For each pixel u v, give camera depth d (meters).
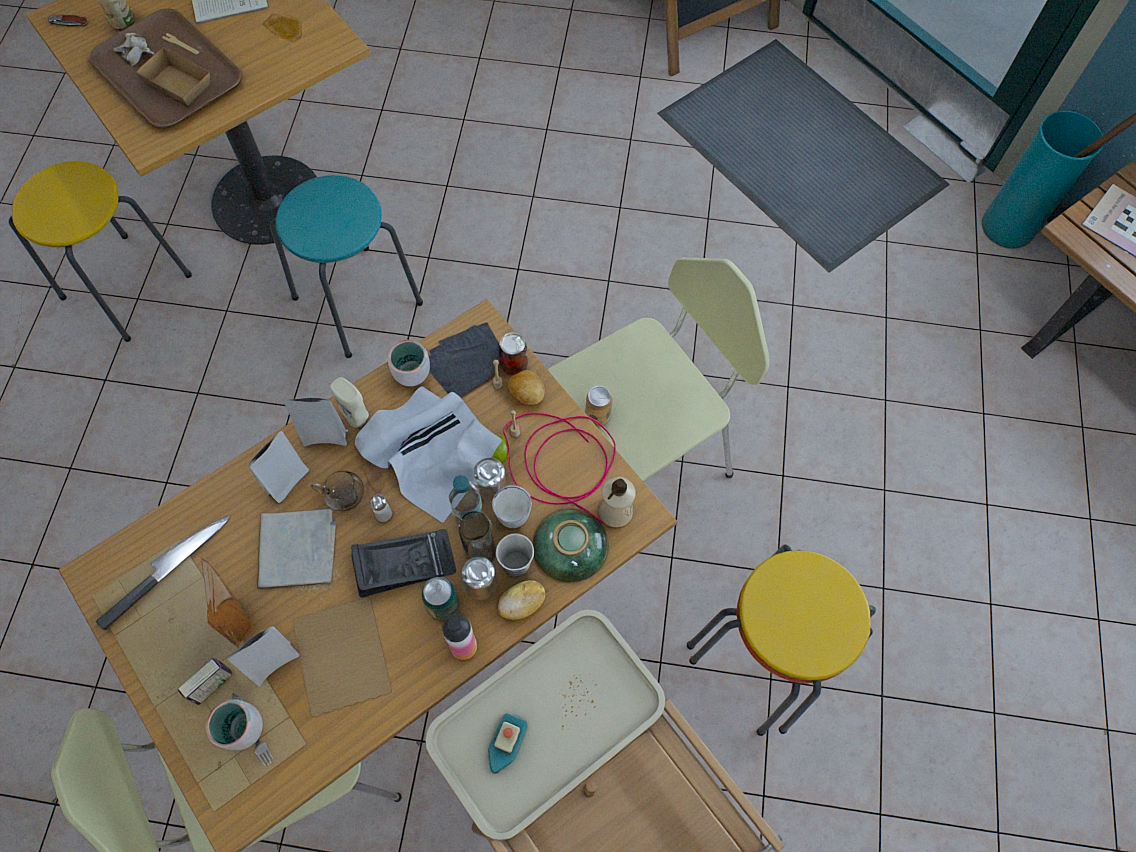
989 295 3.156
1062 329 3.095
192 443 2.921
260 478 1.943
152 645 1.922
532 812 1.777
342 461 2.096
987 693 2.612
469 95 3.517
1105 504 2.846
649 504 2.056
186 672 1.900
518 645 2.664
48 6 2.681
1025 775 2.522
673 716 1.844
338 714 1.869
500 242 3.238
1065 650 2.662
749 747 2.551
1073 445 2.927
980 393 3.002
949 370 3.036
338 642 1.927
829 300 3.145
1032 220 3.092
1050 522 2.821
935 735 2.565
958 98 3.313
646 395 2.490
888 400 2.992
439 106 3.492
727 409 2.474
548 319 3.111
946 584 2.741
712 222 3.276
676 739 1.850
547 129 3.449
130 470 2.882
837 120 3.465
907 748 2.551
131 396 2.988
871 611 2.243
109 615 1.920
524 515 2.026
